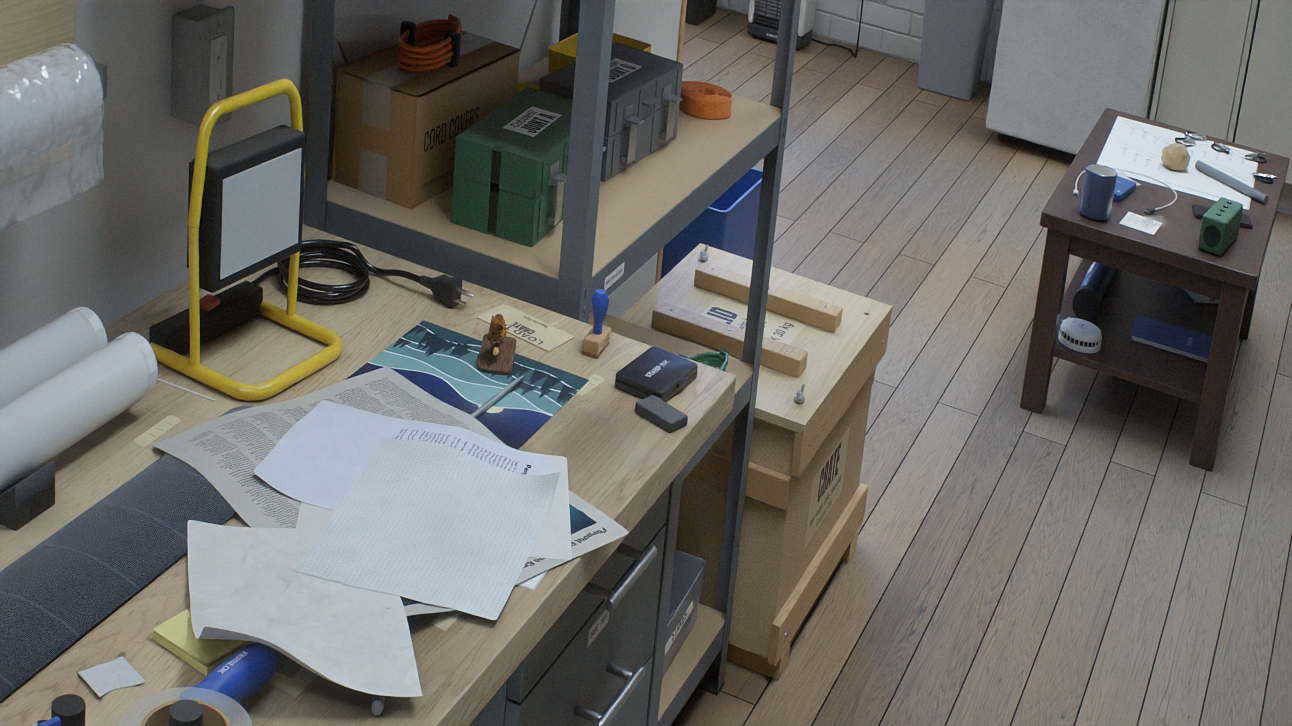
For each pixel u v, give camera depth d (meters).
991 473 4.573
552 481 2.101
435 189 2.740
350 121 2.702
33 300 2.191
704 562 3.533
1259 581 4.301
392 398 2.237
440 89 2.695
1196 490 4.649
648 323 3.785
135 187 2.336
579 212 2.514
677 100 3.019
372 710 1.710
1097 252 4.756
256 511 1.974
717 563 3.662
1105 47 6.513
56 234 2.208
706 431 2.348
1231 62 6.481
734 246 4.366
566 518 2.056
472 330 2.432
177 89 2.361
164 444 2.060
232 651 1.752
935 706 3.691
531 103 2.796
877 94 7.093
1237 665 3.978
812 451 3.594
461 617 1.868
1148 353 4.917
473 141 2.623
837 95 7.011
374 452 2.118
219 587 1.842
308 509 1.998
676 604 3.574
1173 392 4.760
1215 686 3.896
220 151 2.183
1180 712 3.794
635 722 2.474
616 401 2.317
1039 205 6.282
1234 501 4.627
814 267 5.539
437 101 2.694
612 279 2.647
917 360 5.077
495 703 2.067
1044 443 4.754
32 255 2.174
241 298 2.337
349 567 1.909
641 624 2.418
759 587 3.636
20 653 1.699
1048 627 4.002
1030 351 4.867
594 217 2.536
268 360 2.280
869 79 7.244
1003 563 4.207
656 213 2.810
